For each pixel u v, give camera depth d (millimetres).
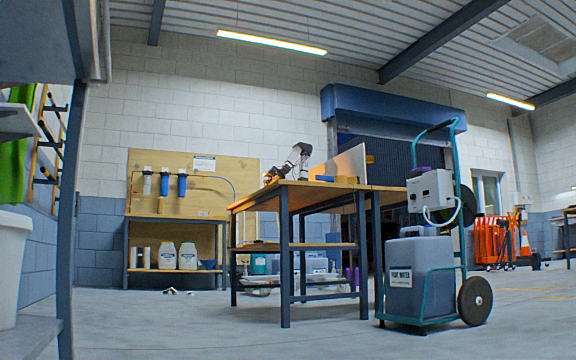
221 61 5719
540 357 1002
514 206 7627
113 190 4768
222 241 4644
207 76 5582
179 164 5151
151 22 4766
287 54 6184
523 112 7923
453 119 2016
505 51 5875
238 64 5812
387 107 6272
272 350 1490
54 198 3067
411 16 5177
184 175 4995
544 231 7914
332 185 2245
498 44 5761
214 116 5498
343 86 6015
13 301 670
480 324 1699
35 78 980
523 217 7599
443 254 1770
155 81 5267
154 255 4785
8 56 840
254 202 2622
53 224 3145
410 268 1761
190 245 4560
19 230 693
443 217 2066
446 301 1725
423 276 1703
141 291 4091
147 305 2869
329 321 2196
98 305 2654
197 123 5382
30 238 2345
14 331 638
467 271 6735
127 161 4910
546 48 6145
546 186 7967
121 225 4719
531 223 7787
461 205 1846
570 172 7359
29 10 676
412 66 6634
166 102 5271
